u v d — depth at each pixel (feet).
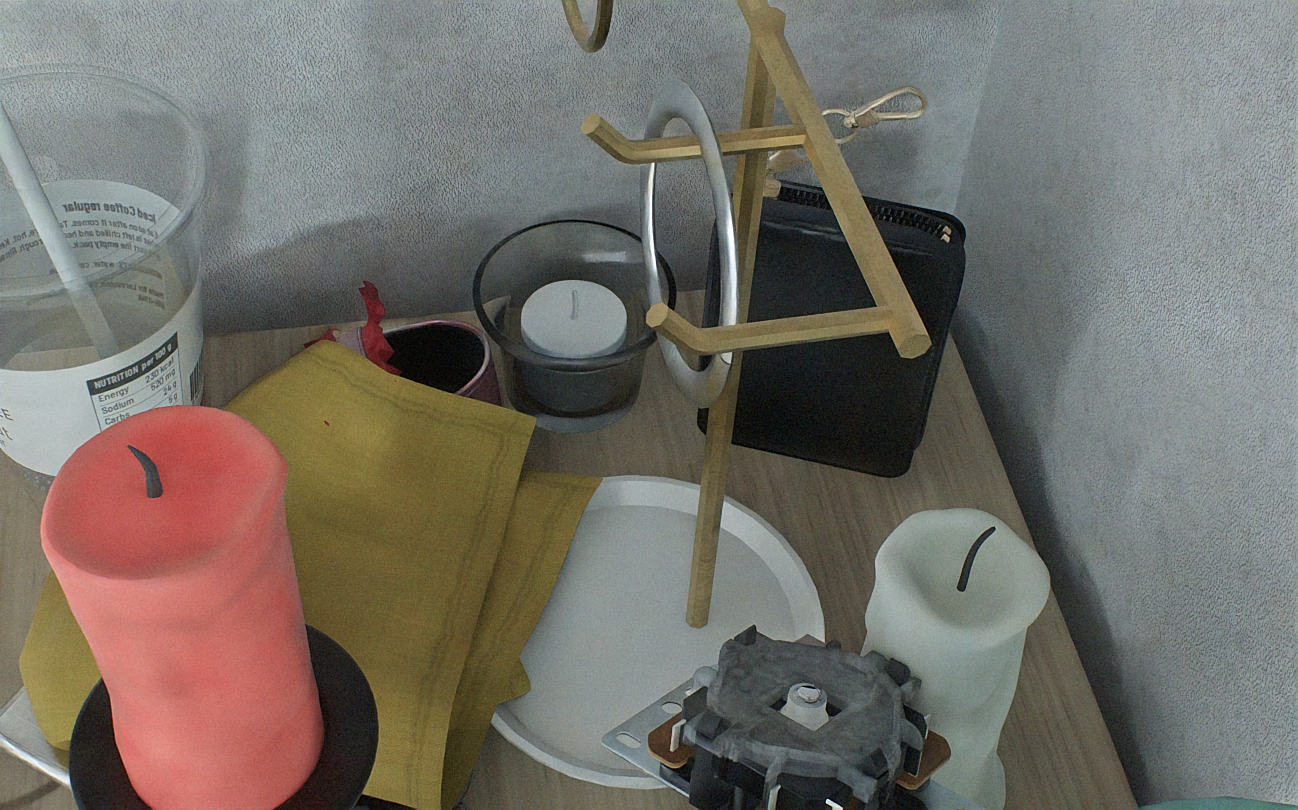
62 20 1.895
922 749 1.503
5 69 1.929
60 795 1.752
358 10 1.950
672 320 1.064
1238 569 1.655
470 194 2.183
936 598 1.535
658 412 2.123
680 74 2.097
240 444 0.761
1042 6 1.985
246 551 0.730
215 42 1.950
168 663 0.763
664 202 2.250
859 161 2.255
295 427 1.923
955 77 2.175
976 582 1.550
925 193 2.319
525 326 2.041
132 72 1.961
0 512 1.982
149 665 0.764
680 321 1.071
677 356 1.344
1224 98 1.591
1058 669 1.901
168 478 0.756
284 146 2.076
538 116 2.108
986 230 2.237
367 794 1.701
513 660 1.799
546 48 2.034
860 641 1.915
